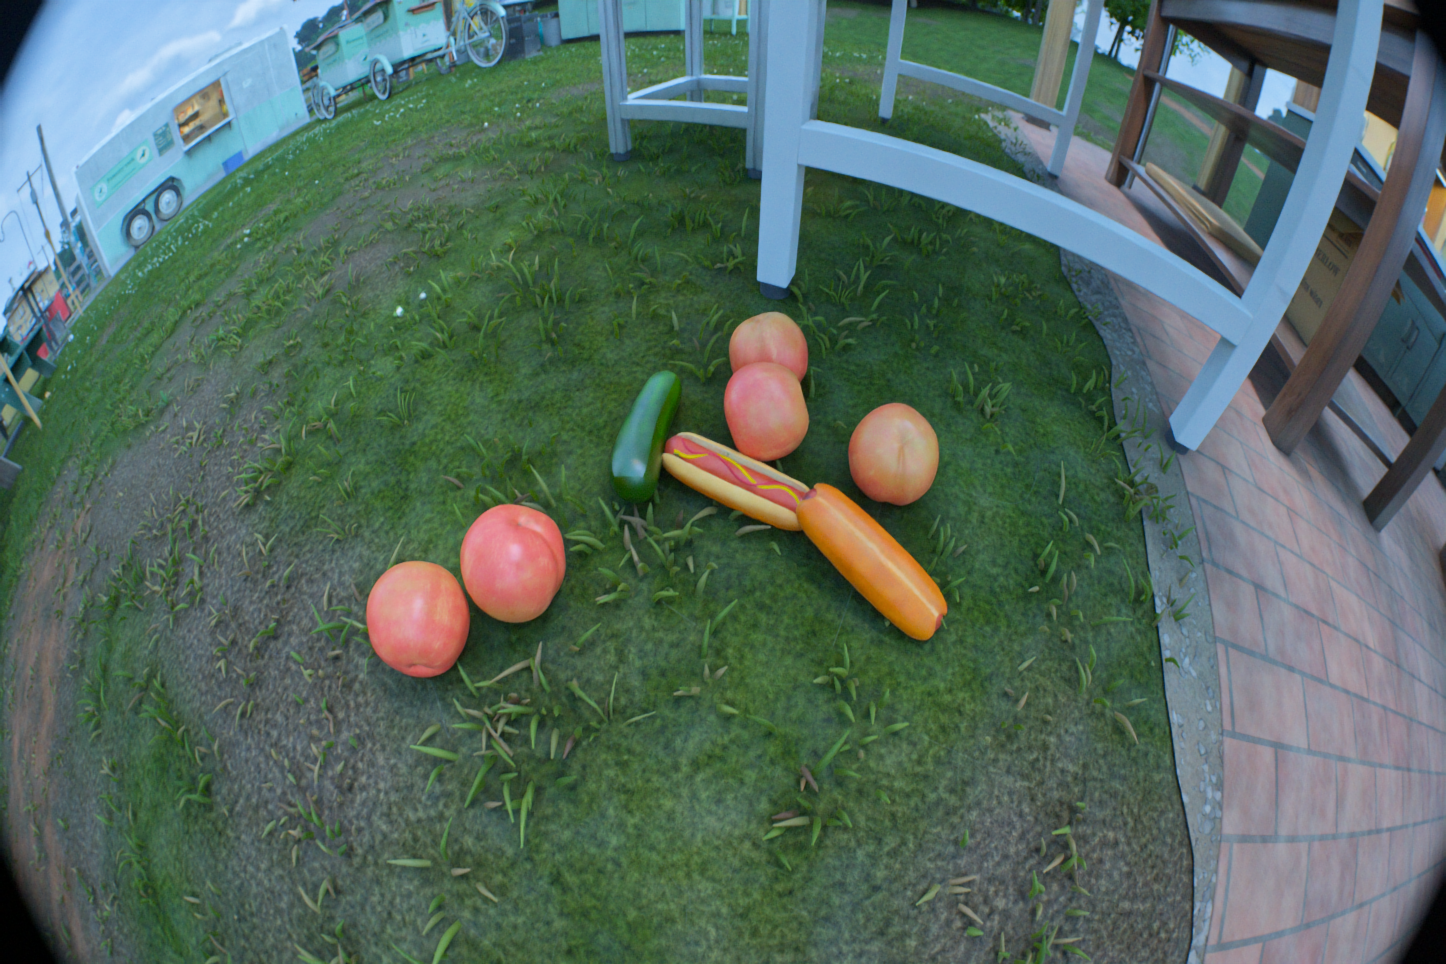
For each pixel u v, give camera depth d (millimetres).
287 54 4864
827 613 364
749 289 641
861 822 269
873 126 1333
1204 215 843
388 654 264
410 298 659
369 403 507
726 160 971
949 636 349
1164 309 731
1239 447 486
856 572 349
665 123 1256
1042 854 237
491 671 326
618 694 323
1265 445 494
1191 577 361
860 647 346
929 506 426
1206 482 440
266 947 144
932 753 295
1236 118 599
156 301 1004
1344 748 175
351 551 380
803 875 249
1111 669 318
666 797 281
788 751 301
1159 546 388
